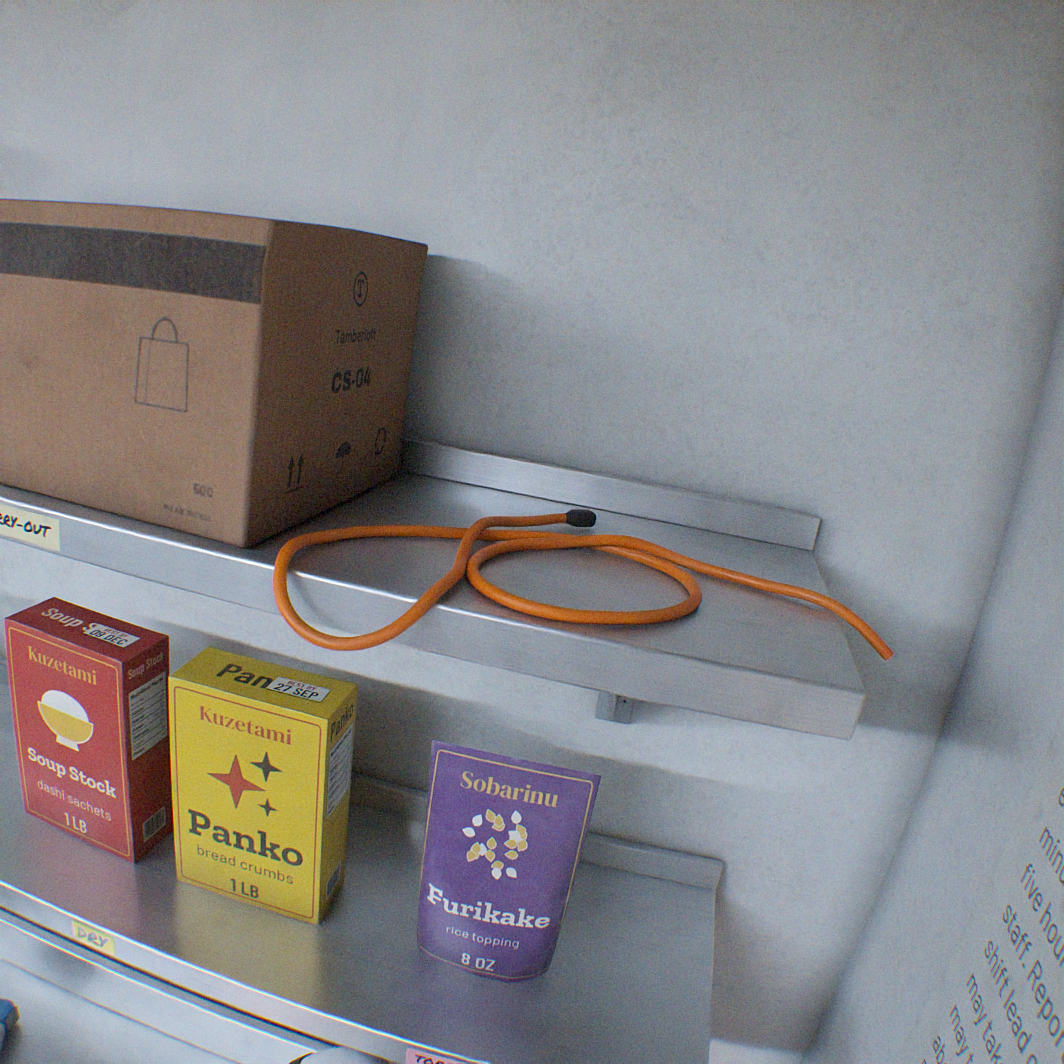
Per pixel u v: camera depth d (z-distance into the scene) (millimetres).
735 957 825
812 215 647
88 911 628
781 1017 833
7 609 923
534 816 621
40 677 675
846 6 600
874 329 658
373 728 845
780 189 648
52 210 486
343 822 700
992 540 675
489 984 640
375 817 838
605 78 654
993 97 592
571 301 705
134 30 724
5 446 539
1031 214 607
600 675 465
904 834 747
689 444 713
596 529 669
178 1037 1015
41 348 511
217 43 711
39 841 695
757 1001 834
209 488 503
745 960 824
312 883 662
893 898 727
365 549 545
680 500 711
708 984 665
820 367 674
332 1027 583
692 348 693
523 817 621
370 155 709
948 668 708
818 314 665
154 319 486
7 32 752
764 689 447
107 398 506
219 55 714
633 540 601
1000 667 622
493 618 471
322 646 456
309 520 585
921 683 717
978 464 664
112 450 515
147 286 483
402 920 699
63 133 765
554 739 805
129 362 496
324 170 721
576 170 678
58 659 663
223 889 683
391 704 834
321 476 584
